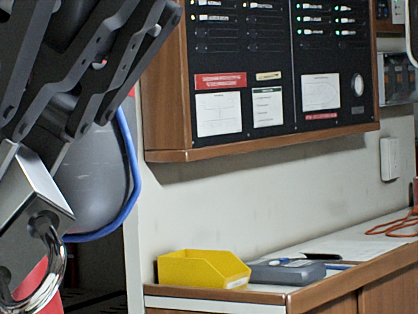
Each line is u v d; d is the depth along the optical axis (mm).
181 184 2304
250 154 2546
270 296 2024
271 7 2436
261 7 2399
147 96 2172
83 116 413
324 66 2657
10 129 364
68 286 3178
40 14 332
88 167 1070
